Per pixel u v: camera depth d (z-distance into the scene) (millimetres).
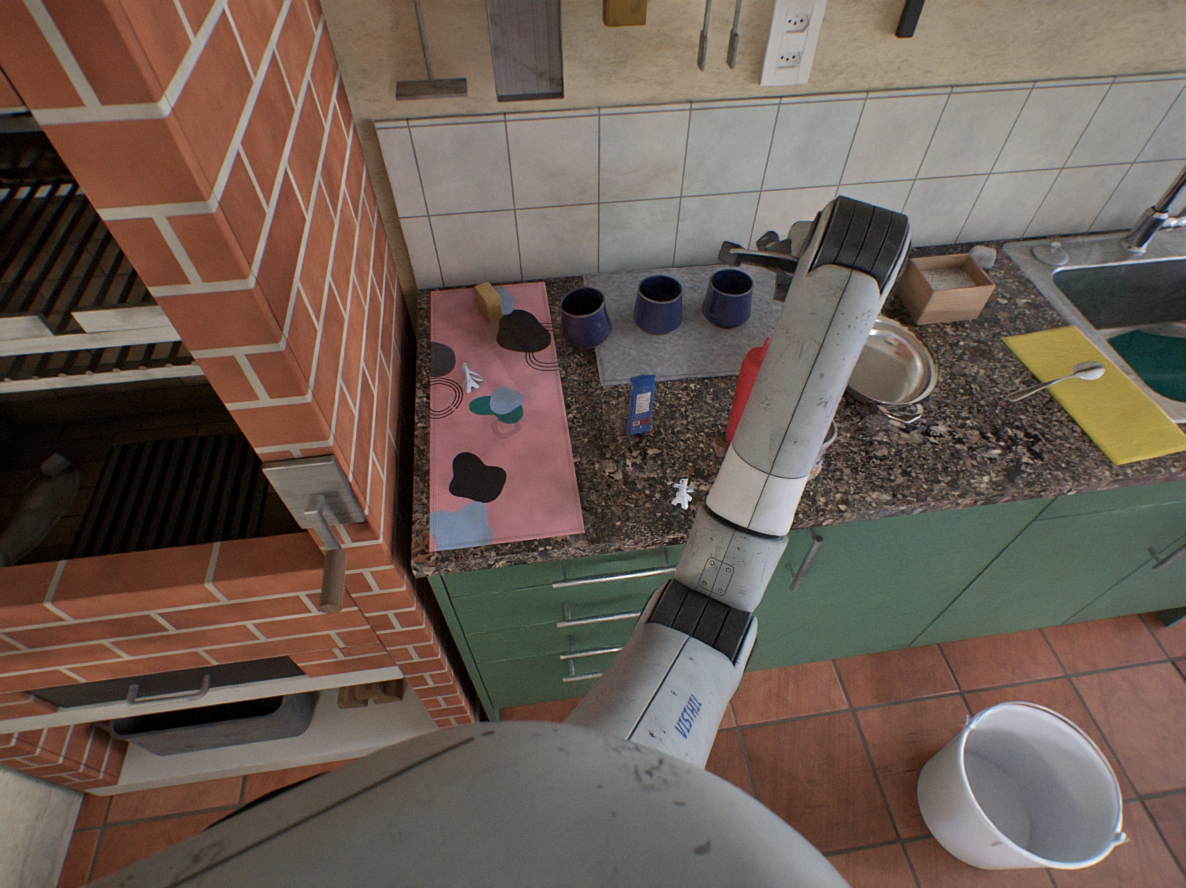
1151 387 1289
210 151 491
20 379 681
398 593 982
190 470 1252
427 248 1184
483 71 978
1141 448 1027
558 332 1183
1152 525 1252
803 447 553
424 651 1162
